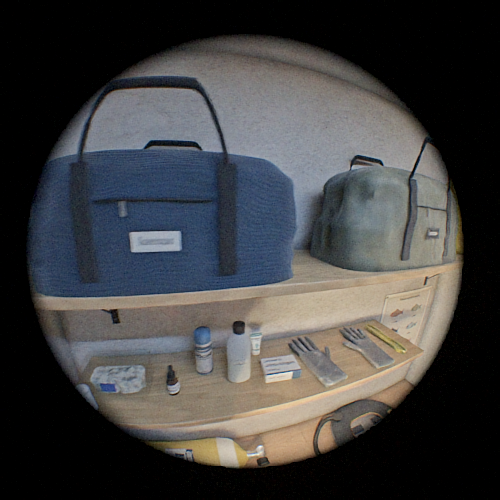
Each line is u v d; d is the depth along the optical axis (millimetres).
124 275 279
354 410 899
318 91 574
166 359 608
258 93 536
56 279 258
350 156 649
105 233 264
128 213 264
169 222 283
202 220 304
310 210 655
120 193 258
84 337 561
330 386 499
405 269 434
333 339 721
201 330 542
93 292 275
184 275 299
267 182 325
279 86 544
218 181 291
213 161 297
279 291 346
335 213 478
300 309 731
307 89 565
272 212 337
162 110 488
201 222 304
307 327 759
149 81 217
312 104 579
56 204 242
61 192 240
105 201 251
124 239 272
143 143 496
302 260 522
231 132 544
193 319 638
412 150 714
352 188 418
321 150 619
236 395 485
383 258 412
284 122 572
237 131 547
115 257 275
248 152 568
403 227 413
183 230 293
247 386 516
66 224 251
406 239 417
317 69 543
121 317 579
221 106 521
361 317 825
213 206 301
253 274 336
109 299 279
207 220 307
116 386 436
